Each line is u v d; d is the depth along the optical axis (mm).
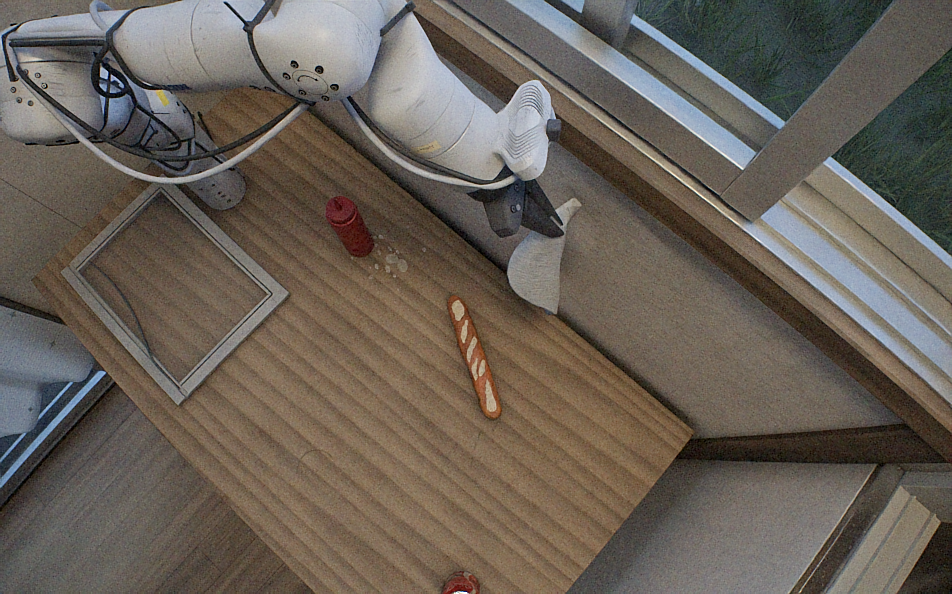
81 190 1122
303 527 966
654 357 903
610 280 785
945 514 554
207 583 1552
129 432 1655
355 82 358
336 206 908
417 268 1086
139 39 379
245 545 1581
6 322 1127
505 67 532
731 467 981
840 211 495
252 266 1072
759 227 490
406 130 417
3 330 1123
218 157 999
